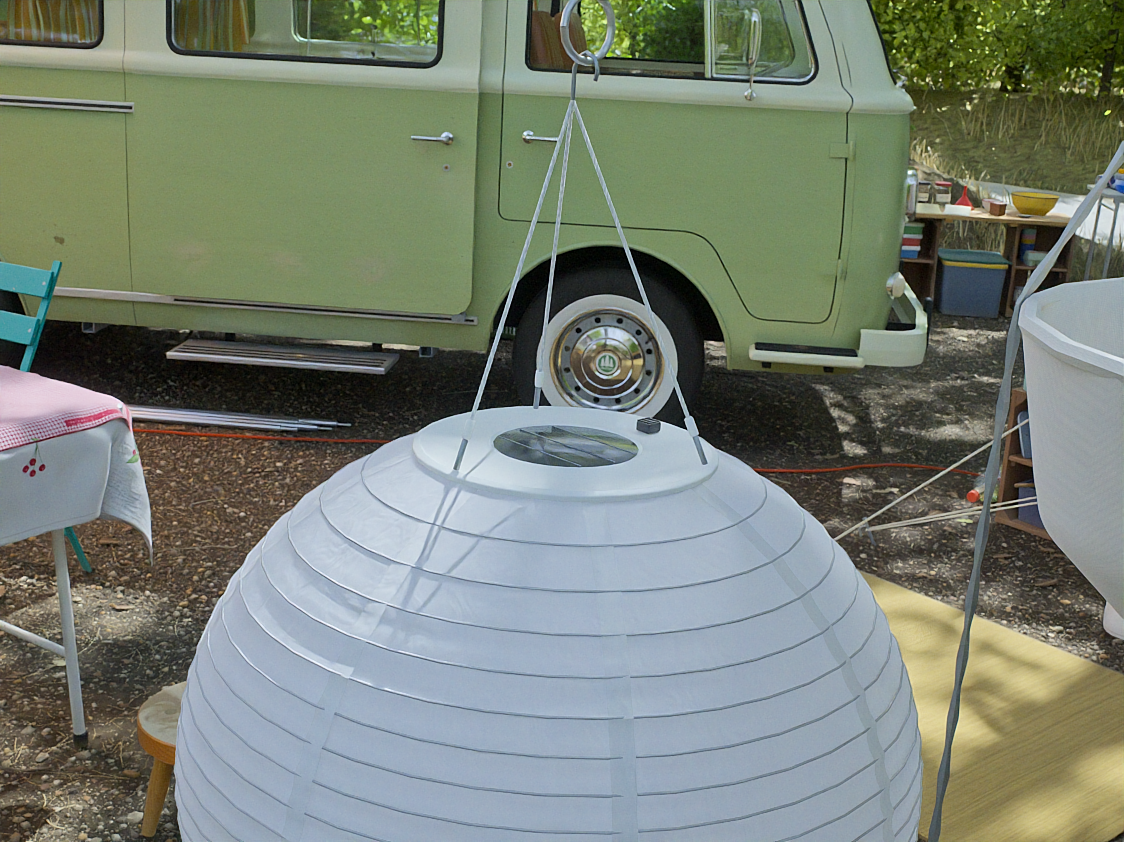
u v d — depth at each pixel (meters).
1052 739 3.136
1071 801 2.886
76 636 3.417
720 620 0.661
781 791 0.645
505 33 4.613
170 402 5.373
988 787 2.923
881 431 5.460
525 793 0.615
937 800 0.572
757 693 0.651
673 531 0.687
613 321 4.926
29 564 3.830
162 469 4.621
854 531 4.380
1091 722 3.222
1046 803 2.874
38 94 4.804
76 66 4.759
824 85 4.536
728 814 0.630
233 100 4.679
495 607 0.649
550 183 4.695
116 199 4.865
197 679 0.739
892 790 0.703
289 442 4.966
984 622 3.736
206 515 4.247
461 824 0.617
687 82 4.575
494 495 0.695
